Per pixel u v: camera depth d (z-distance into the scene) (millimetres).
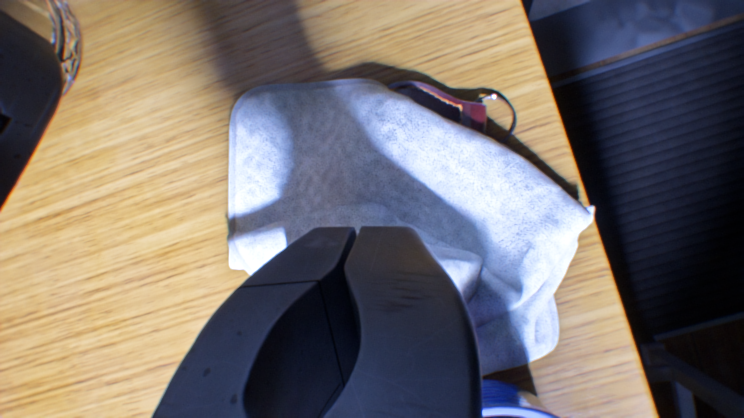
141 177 292
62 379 297
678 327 1028
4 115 166
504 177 236
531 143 257
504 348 244
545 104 256
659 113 1044
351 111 257
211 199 285
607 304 249
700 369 1022
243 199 279
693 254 1027
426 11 268
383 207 253
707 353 1021
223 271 282
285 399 123
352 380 99
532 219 232
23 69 177
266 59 282
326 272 131
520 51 259
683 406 838
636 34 1056
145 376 289
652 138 1046
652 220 1041
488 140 243
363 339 107
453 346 103
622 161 1054
